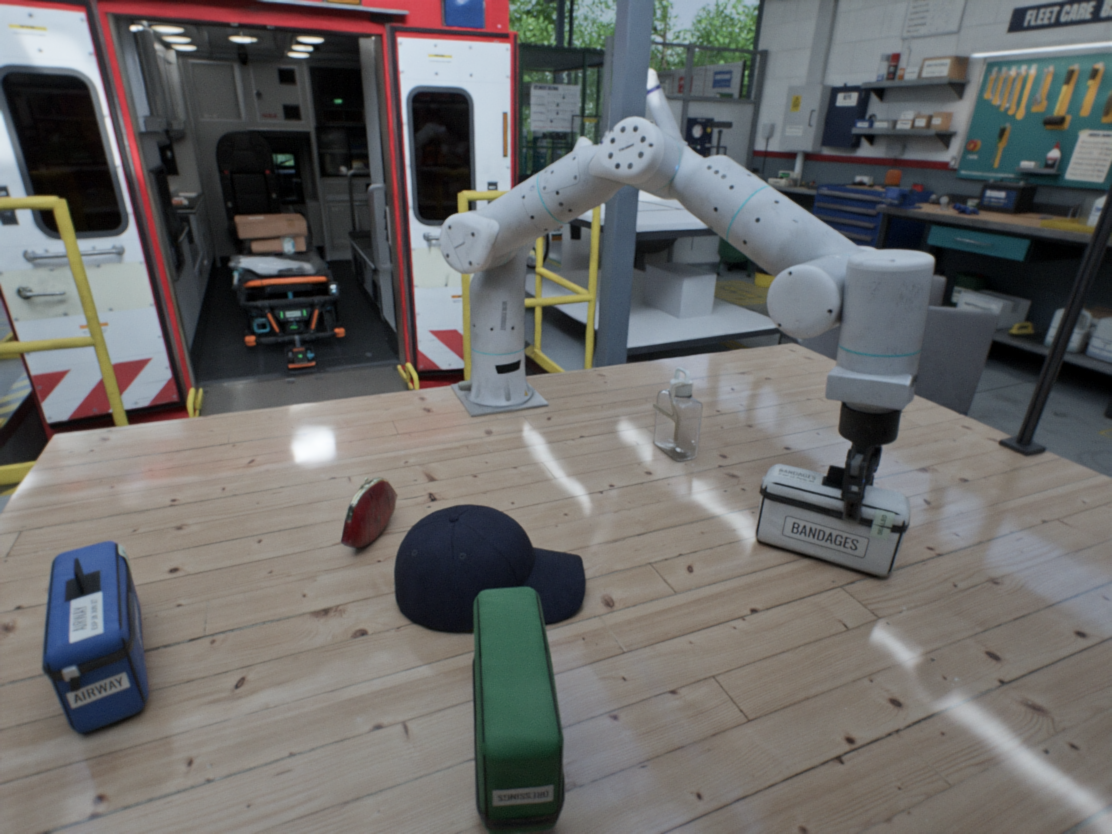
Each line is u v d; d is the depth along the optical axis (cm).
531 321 469.5
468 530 80.2
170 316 311.2
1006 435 137.2
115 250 279.9
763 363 176.2
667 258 634.9
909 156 477.1
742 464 122.2
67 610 65.0
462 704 70.0
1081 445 300.6
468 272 126.0
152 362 308.8
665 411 120.7
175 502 105.3
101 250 277.2
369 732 66.5
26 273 270.0
